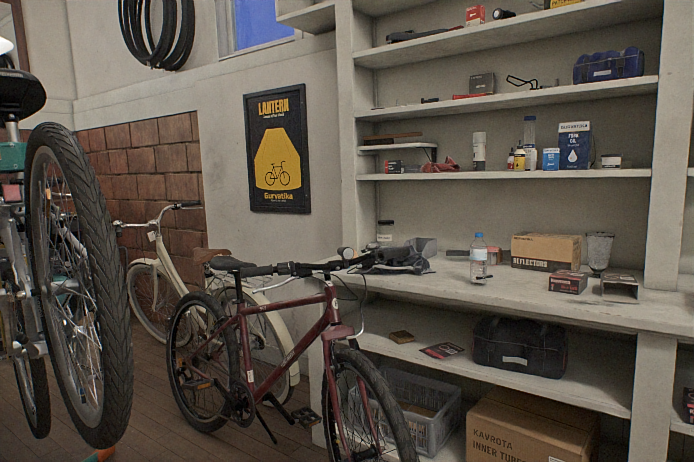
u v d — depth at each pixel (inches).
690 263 58.99
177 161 120.78
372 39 82.13
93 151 149.18
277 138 96.35
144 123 127.81
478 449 61.19
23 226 39.87
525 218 70.86
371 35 81.94
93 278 25.76
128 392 27.66
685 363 57.09
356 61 75.98
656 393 44.71
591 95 58.57
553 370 53.72
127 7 117.66
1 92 43.64
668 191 50.68
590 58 55.12
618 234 63.48
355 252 71.96
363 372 49.15
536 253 63.29
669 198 50.72
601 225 64.60
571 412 60.82
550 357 54.04
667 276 51.91
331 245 92.07
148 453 75.27
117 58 137.26
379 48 70.29
